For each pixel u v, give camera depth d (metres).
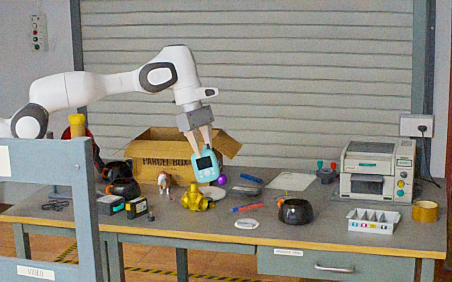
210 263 4.196
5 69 4.734
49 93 2.101
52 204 2.614
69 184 1.130
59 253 4.407
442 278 3.740
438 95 3.936
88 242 1.142
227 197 2.653
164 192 2.734
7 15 4.610
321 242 2.218
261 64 4.157
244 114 4.271
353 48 3.957
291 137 4.224
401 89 3.942
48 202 2.627
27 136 2.059
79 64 4.483
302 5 3.972
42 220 2.509
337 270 2.213
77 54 4.466
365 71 3.976
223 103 4.302
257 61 4.150
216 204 2.585
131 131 4.528
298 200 2.421
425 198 2.560
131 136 4.542
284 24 4.048
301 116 4.169
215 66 4.237
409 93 3.935
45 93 2.101
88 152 1.107
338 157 4.173
